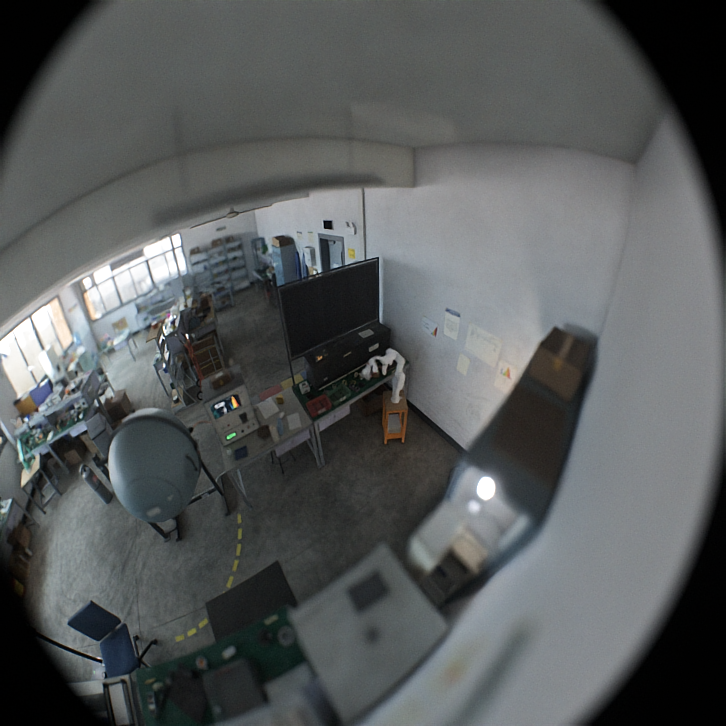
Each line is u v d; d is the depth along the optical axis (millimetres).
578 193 1032
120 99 340
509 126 1002
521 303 1762
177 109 589
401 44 471
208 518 2435
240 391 2306
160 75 356
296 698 541
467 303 2297
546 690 101
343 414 2936
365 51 520
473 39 374
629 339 477
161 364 4054
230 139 1186
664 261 251
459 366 2637
